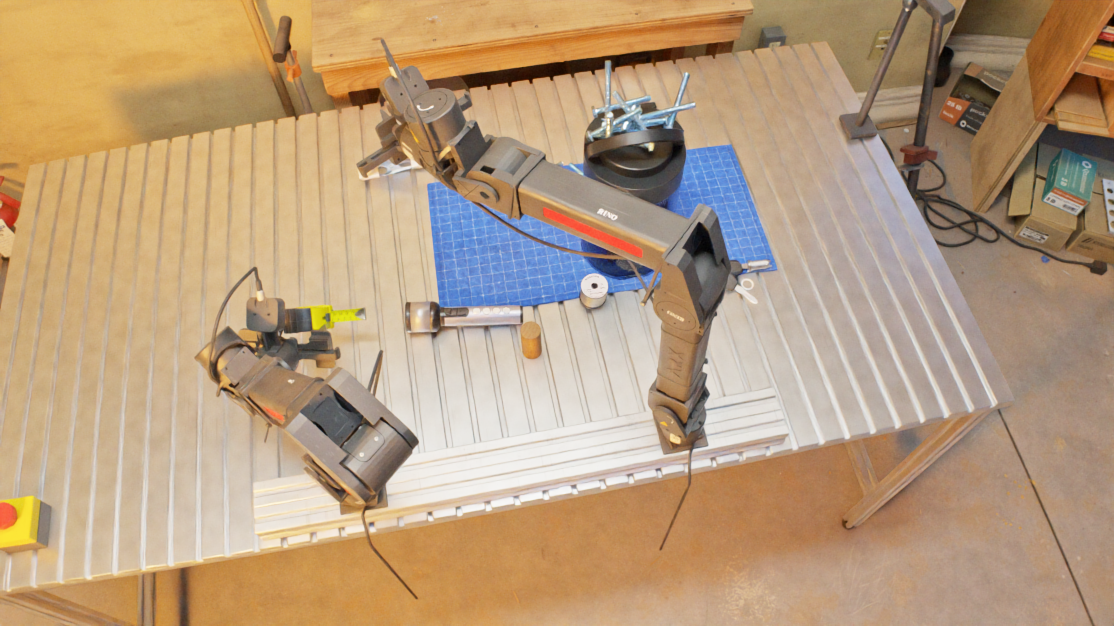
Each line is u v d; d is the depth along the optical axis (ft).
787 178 4.888
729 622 6.057
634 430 3.918
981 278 7.637
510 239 4.650
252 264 4.641
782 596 6.150
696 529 6.431
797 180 4.880
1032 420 6.870
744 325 4.364
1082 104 6.749
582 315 4.403
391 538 6.409
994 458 6.697
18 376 4.229
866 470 5.954
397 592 6.190
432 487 3.791
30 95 6.338
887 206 4.777
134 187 4.904
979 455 6.714
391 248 4.640
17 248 4.676
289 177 4.923
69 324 4.397
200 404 4.186
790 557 6.304
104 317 4.419
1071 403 6.947
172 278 4.549
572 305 4.436
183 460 3.984
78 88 6.396
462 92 5.278
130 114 6.759
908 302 4.431
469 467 3.827
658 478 3.975
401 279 4.578
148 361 4.275
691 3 5.350
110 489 3.903
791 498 6.552
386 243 4.659
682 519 6.475
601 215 2.733
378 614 6.104
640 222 2.708
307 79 6.848
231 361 3.297
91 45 6.071
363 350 4.302
